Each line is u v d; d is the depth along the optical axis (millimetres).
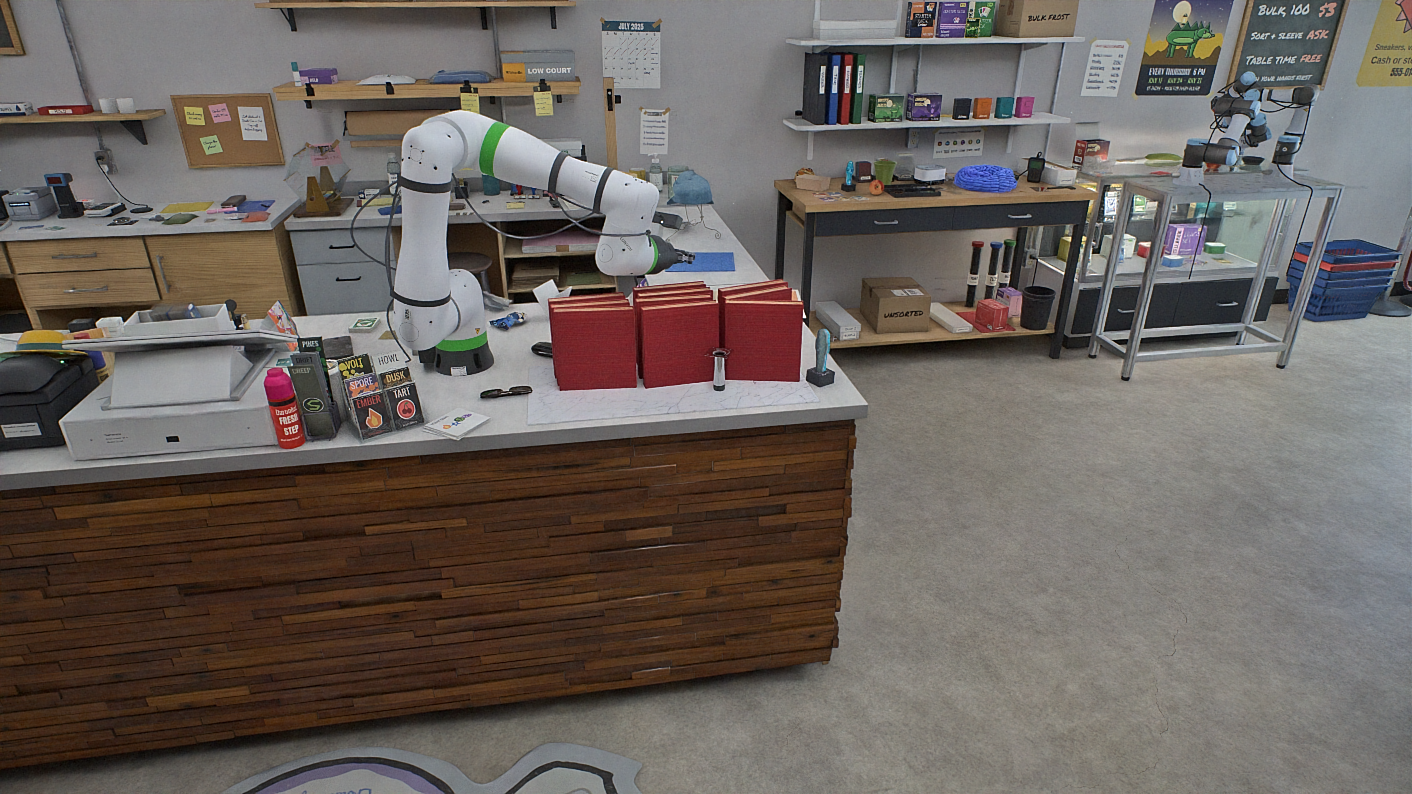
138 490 1826
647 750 2209
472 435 1887
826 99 4085
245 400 1828
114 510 1834
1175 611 2698
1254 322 4759
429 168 1789
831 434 2062
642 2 3974
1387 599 2748
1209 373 4373
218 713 2107
